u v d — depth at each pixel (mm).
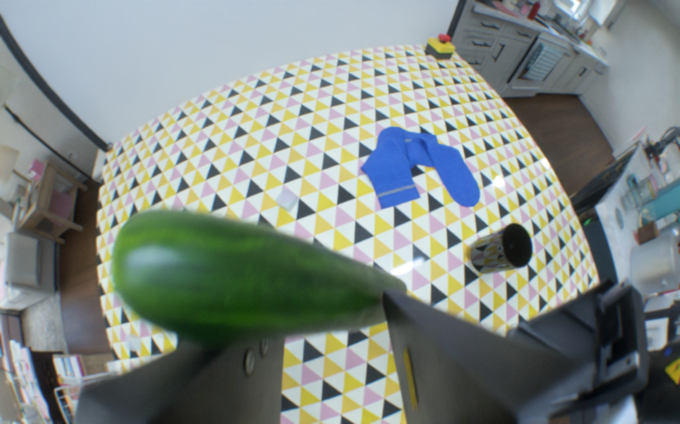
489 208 430
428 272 382
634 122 1263
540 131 1678
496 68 1341
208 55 429
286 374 314
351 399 302
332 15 463
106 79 300
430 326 54
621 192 391
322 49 561
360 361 327
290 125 481
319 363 324
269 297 53
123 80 338
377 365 325
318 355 329
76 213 1208
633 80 978
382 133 477
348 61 575
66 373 347
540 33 951
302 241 74
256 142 464
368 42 585
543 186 460
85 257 1089
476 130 505
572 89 1880
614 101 1506
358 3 446
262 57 511
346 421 286
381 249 394
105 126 400
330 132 477
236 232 51
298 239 74
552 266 387
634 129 1305
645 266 236
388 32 565
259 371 61
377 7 470
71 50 165
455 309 359
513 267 281
